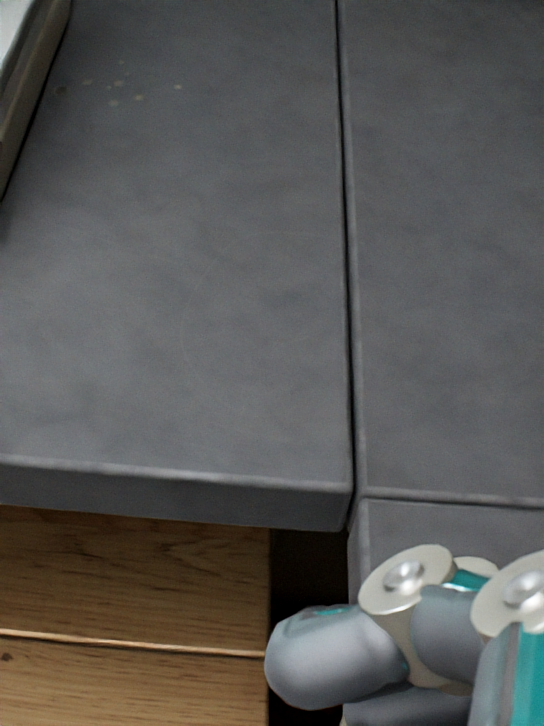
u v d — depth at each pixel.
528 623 0.078
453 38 0.852
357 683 0.092
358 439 0.595
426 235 0.700
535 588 0.080
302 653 0.093
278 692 0.095
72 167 0.705
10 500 0.583
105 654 0.779
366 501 0.568
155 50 0.796
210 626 0.804
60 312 0.626
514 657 0.076
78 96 0.752
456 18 0.872
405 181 0.732
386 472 0.581
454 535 0.561
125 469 0.565
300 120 0.761
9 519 0.840
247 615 0.813
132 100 0.755
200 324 0.632
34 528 0.838
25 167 0.700
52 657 0.772
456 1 0.889
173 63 0.788
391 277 0.673
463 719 0.110
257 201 0.703
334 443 0.589
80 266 0.650
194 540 0.849
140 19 0.820
